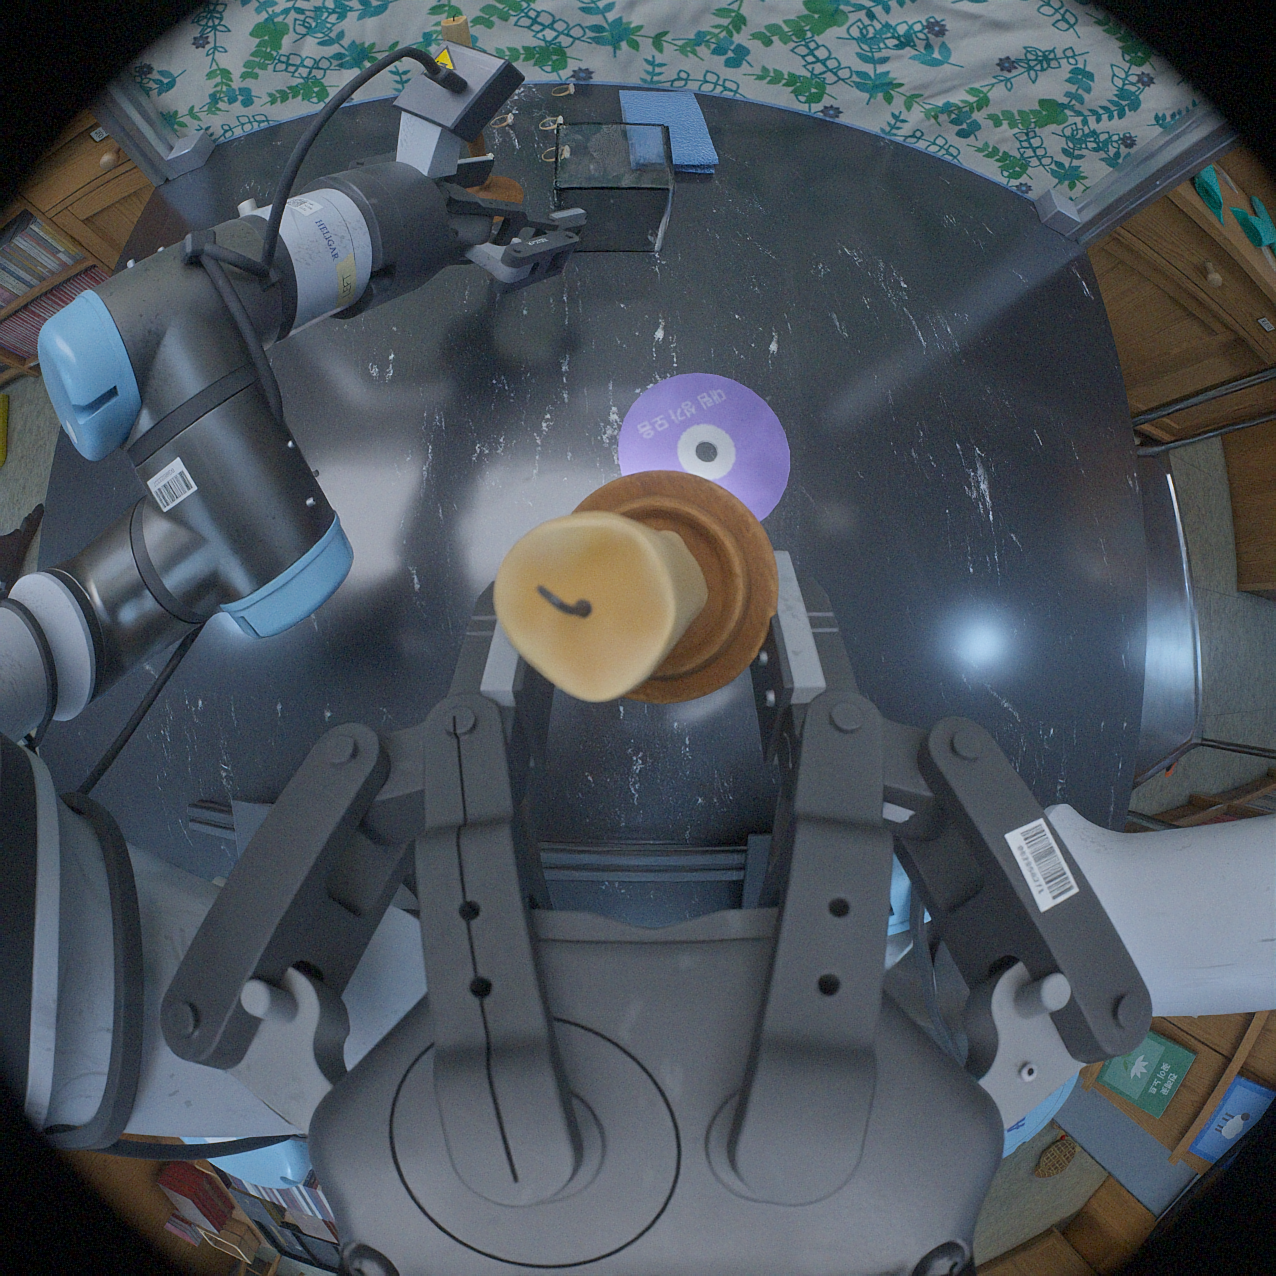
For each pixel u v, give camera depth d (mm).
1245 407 840
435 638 355
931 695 392
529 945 54
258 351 148
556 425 360
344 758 73
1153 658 1012
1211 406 938
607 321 362
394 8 212
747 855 355
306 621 344
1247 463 1225
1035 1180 1367
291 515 178
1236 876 85
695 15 260
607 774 368
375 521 348
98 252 459
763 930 61
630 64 327
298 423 339
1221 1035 466
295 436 340
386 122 333
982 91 275
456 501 354
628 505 90
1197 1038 528
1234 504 1330
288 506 176
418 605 353
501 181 339
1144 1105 561
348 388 343
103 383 103
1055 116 264
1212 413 970
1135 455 419
